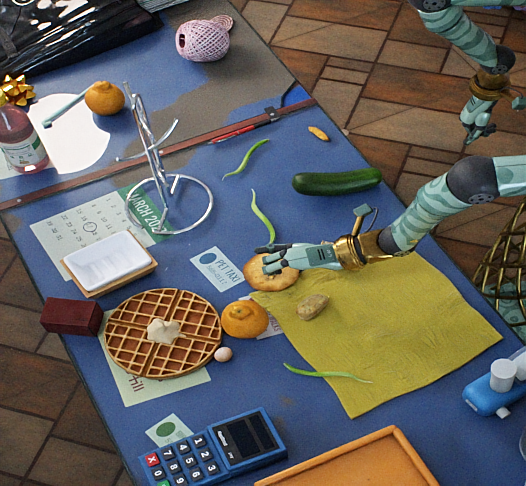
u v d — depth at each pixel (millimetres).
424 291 1389
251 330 1313
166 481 1202
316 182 1466
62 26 1690
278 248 1347
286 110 1629
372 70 2905
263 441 1207
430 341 1337
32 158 1531
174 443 1233
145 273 1418
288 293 1400
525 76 2853
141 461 1228
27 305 2447
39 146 1528
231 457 1196
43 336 2387
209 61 1704
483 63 1397
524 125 2732
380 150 2704
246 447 1203
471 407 1255
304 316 1346
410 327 1352
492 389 1234
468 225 2525
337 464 1198
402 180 2632
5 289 2481
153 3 1776
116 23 1710
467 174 1093
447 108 2790
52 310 1350
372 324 1359
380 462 1196
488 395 1230
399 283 1400
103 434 2214
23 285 2486
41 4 1698
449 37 1339
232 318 1310
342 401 1288
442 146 2701
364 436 1207
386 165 2669
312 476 1190
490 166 1093
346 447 1197
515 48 2929
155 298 1395
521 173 1084
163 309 1383
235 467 1189
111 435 1277
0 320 2423
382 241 1286
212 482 1210
